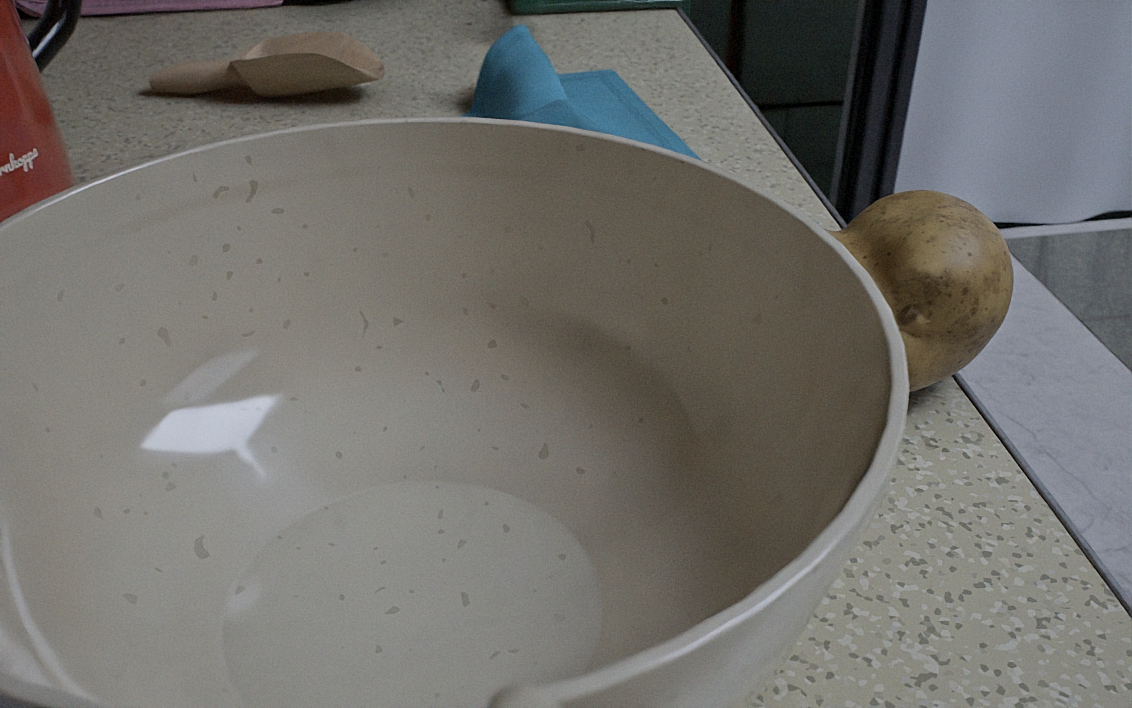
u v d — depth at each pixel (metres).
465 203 0.357
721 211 0.320
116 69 0.666
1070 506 0.606
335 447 0.352
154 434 0.330
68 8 0.529
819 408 0.283
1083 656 0.304
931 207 0.382
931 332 0.368
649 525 0.321
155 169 0.323
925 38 0.780
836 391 0.275
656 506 0.324
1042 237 0.853
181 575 0.308
